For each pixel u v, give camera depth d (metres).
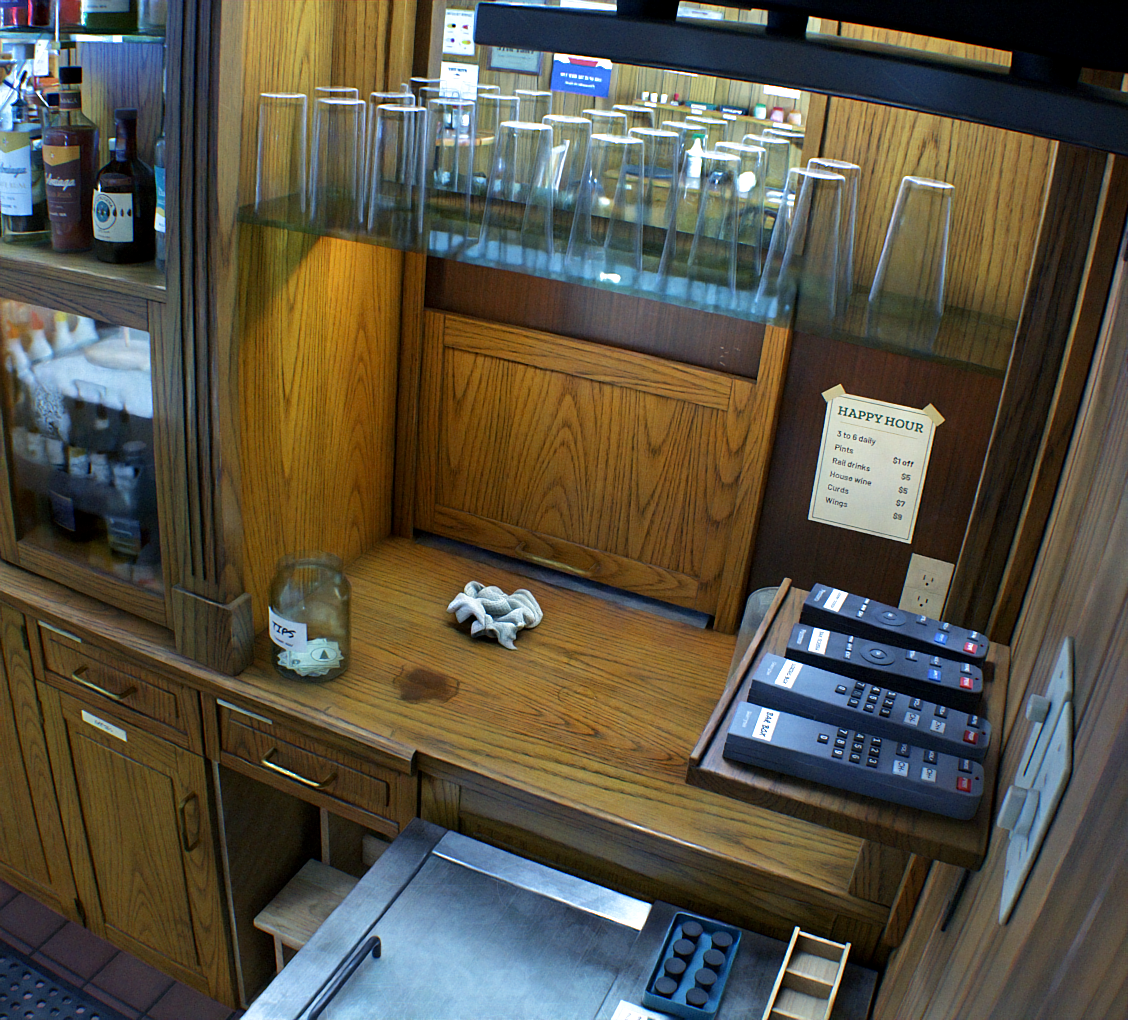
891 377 1.658
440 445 1.990
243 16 1.270
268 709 1.595
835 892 1.341
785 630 1.024
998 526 1.104
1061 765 0.549
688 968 1.329
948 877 0.982
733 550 1.816
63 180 1.519
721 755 0.847
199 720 1.716
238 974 2.001
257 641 1.715
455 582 1.946
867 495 1.740
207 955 1.984
